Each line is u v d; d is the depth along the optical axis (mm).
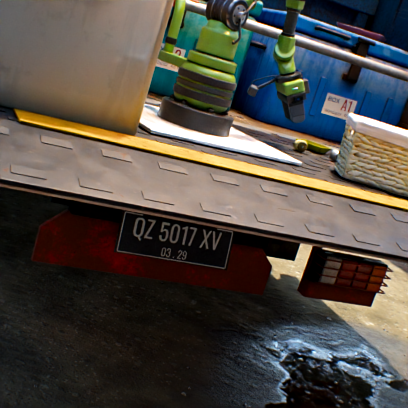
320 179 1543
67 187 1014
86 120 1289
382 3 3082
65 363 1960
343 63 2507
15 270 2486
